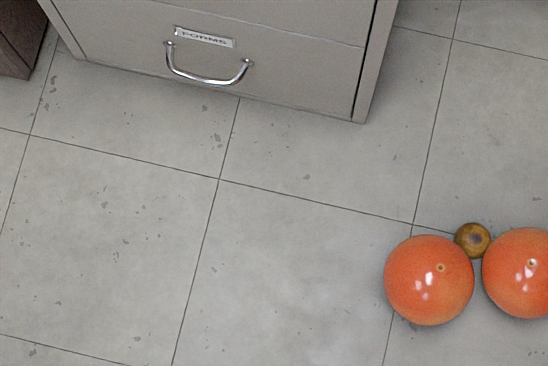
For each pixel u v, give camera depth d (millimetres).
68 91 1571
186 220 1528
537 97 1563
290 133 1554
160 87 1571
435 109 1560
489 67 1574
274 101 1545
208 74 1489
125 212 1531
